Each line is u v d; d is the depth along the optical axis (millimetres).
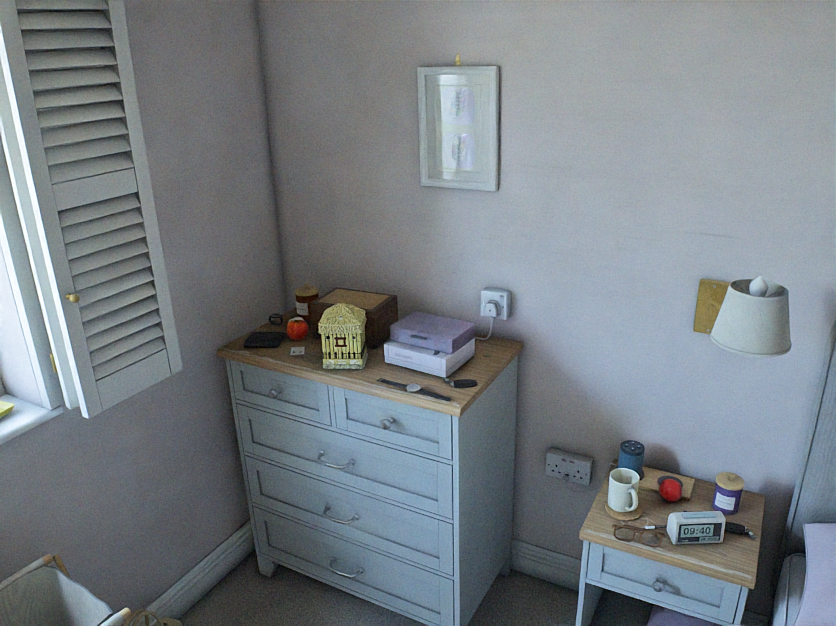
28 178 1424
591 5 1681
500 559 2296
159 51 1863
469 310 2169
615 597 2142
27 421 1657
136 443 2010
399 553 2046
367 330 2060
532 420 2196
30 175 1416
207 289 2177
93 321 1623
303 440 2091
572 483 2204
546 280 2003
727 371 1832
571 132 1817
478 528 2038
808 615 1428
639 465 1937
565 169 1861
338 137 2184
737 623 1653
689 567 1644
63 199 1490
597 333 1982
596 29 1695
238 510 2481
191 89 1987
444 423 1785
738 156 1637
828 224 1589
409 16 1925
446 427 1786
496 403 2003
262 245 2380
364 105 2097
